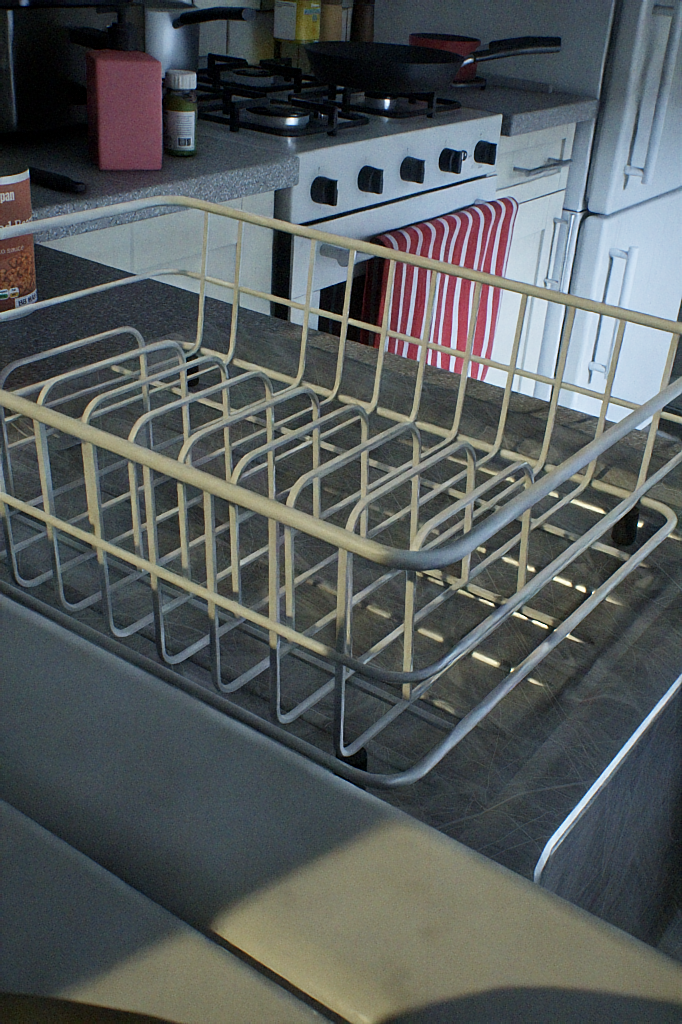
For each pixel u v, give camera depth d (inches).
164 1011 6.30
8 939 6.65
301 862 7.34
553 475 16.73
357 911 7.02
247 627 19.94
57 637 9.34
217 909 7.02
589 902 19.21
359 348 34.97
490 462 28.74
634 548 25.30
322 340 35.38
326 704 19.62
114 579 22.68
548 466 26.36
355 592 22.88
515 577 23.83
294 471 27.26
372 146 66.52
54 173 50.34
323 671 19.11
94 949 6.63
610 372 24.76
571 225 91.70
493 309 80.05
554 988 6.61
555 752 18.54
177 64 70.45
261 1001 6.40
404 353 72.33
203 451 28.14
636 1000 6.58
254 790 7.90
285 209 62.35
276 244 64.53
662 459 28.88
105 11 51.97
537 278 93.75
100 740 8.25
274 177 59.00
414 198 71.75
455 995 6.52
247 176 57.22
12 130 55.23
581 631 22.20
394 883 7.24
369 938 6.84
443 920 7.00
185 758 8.14
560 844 16.91
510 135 78.64
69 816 7.64
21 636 9.31
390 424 30.41
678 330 23.57
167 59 69.87
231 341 30.76
